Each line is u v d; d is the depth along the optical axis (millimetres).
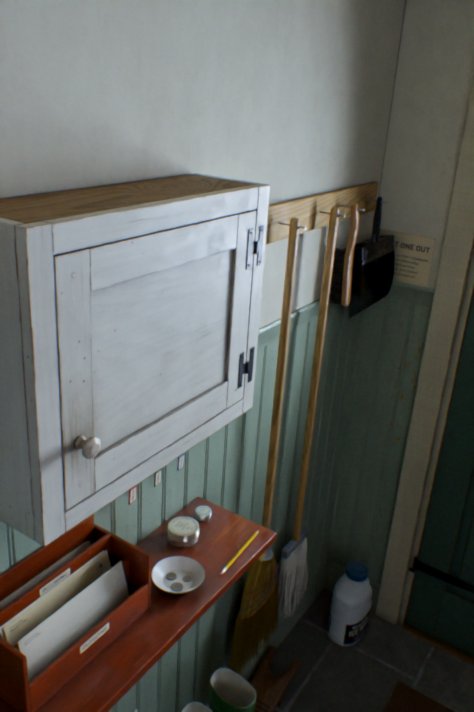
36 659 1082
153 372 1059
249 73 1353
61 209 876
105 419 988
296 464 2127
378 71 1875
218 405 1250
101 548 1256
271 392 1830
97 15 988
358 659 2394
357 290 1952
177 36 1145
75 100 995
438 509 2323
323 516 2496
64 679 1101
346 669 2350
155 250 972
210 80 1253
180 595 1315
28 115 932
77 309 868
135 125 1116
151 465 1112
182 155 1241
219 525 1527
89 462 972
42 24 912
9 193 939
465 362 2115
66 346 869
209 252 1091
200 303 1120
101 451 1000
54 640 1112
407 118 1999
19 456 907
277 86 1453
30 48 906
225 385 1253
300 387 1991
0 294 826
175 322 1074
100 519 1320
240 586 2003
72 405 908
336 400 2285
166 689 1765
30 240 773
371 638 2488
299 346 1907
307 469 2018
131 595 1218
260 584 1914
